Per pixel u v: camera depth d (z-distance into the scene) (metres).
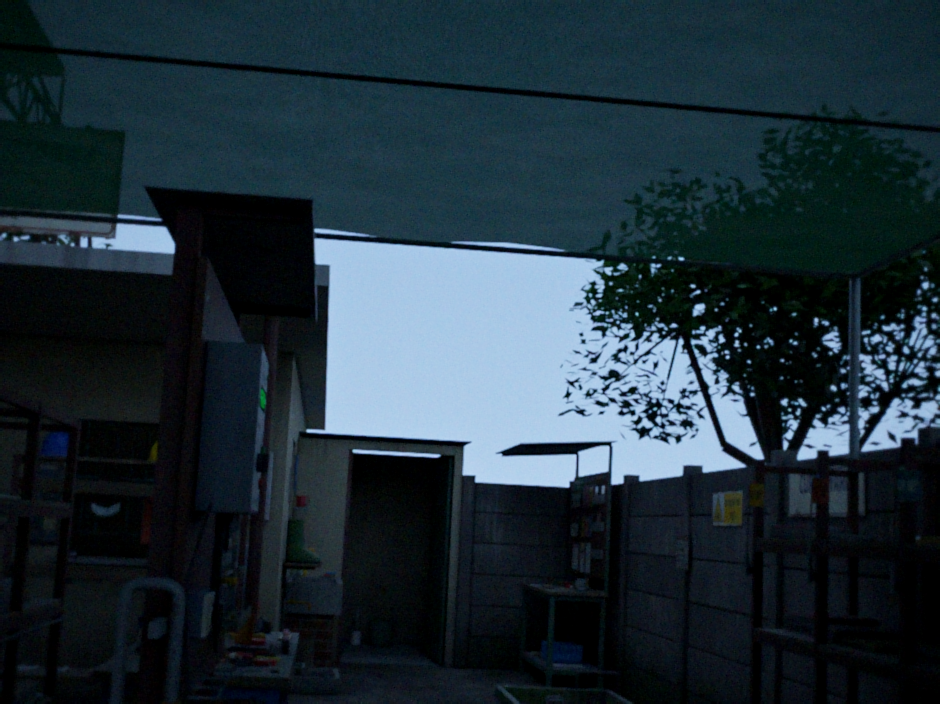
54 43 3.362
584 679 11.702
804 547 5.082
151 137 4.147
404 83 3.313
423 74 3.332
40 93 3.812
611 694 10.086
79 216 5.588
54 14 3.161
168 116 3.877
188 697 2.540
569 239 5.467
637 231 5.188
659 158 3.990
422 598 14.227
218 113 3.814
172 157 4.408
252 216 2.615
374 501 14.306
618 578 10.889
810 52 3.097
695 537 8.707
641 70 3.209
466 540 12.261
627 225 5.085
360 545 14.222
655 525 9.788
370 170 4.284
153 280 6.857
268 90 3.563
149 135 4.124
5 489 9.085
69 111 3.951
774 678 6.959
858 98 3.389
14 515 4.327
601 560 10.906
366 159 4.148
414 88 3.441
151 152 4.352
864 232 5.152
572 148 3.951
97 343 9.299
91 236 6.687
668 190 4.409
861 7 2.827
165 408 2.530
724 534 8.084
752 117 3.566
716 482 8.315
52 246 6.618
